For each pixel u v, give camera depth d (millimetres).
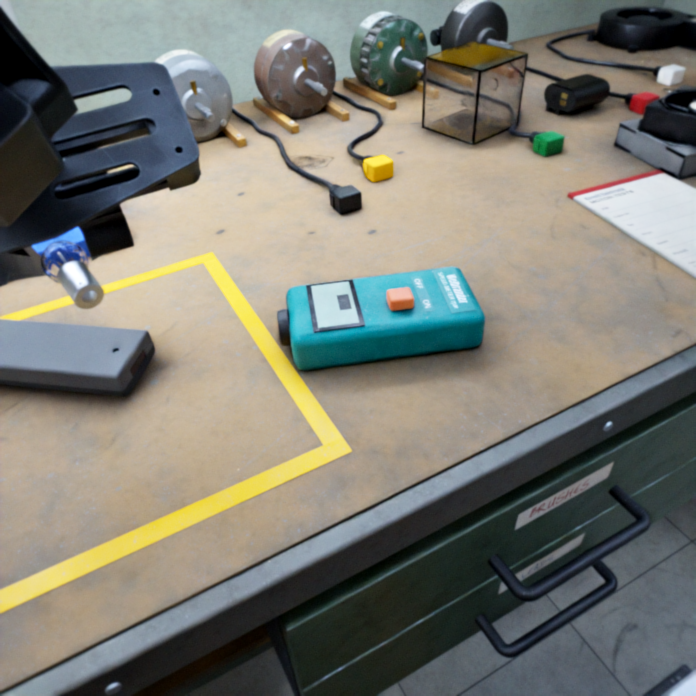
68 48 663
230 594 272
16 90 158
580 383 361
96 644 259
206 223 540
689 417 455
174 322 430
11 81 158
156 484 321
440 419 345
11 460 339
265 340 408
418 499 305
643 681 997
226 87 662
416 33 733
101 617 267
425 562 373
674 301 417
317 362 374
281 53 671
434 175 589
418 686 1010
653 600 1099
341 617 360
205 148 673
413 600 400
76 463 335
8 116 149
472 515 386
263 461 329
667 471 507
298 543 291
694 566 1144
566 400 351
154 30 693
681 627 1060
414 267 467
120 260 499
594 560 418
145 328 426
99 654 255
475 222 515
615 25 863
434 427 341
